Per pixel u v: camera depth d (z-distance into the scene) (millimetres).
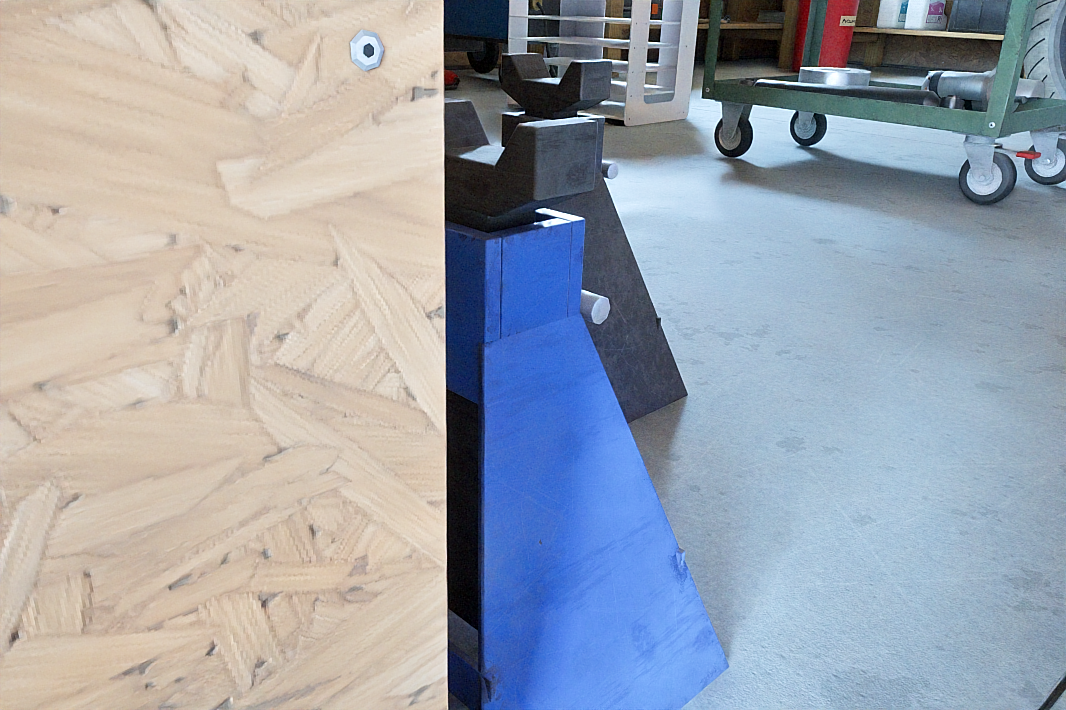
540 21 3181
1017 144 2338
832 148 2174
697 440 719
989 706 456
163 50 155
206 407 182
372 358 207
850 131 2471
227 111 166
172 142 161
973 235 1393
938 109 1584
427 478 231
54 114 147
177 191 164
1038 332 984
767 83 1884
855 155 2086
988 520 621
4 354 153
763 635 501
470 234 356
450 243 366
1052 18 2114
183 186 165
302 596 215
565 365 398
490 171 355
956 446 723
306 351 194
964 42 4681
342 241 191
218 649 203
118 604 182
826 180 1782
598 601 409
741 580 548
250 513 197
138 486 177
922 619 518
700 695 456
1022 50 1470
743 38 5248
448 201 379
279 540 205
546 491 388
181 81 158
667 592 443
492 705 364
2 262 148
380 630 237
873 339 948
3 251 148
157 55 154
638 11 2318
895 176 1848
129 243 161
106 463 171
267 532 202
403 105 191
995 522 619
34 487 163
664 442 714
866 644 497
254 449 193
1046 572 566
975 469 688
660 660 438
